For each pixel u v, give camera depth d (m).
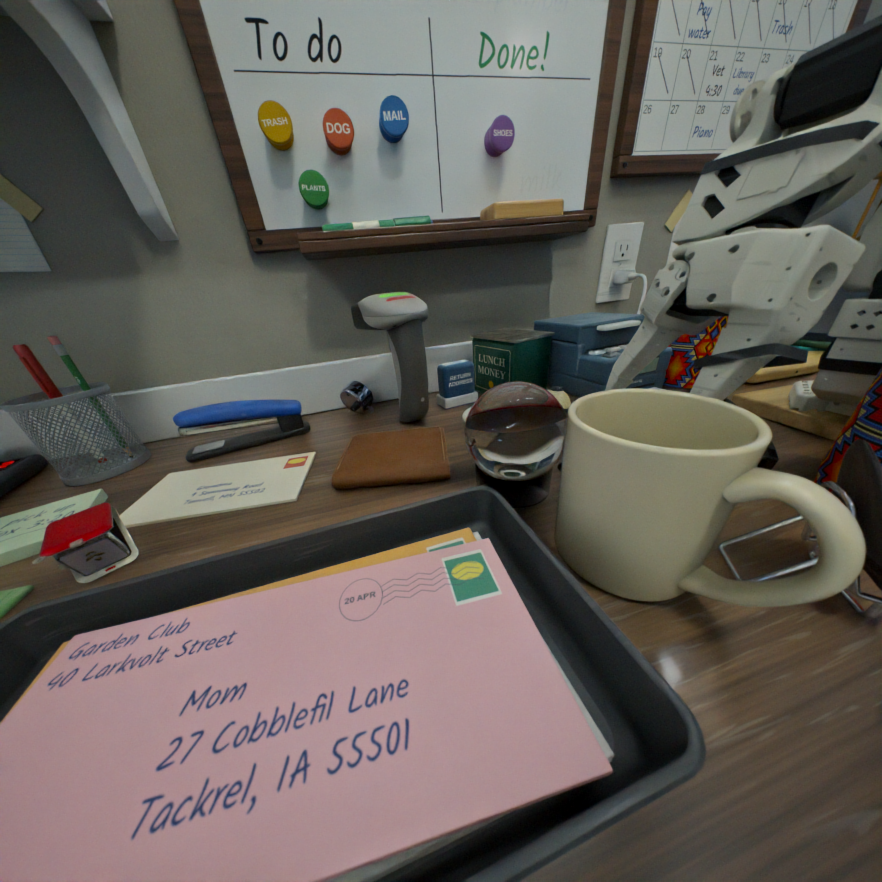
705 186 0.164
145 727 0.115
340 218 0.383
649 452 0.120
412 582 0.161
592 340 0.406
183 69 0.306
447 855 0.093
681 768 0.084
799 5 0.410
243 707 0.118
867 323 0.235
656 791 0.081
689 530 0.132
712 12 0.389
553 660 0.122
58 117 0.299
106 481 0.344
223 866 0.085
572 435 0.153
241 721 0.114
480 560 0.169
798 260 0.128
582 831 0.076
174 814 0.094
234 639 0.143
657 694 0.102
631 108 0.407
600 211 0.472
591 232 0.482
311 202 0.351
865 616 0.143
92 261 0.350
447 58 0.344
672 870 0.090
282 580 0.174
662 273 0.177
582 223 0.402
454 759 0.099
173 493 0.301
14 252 0.330
